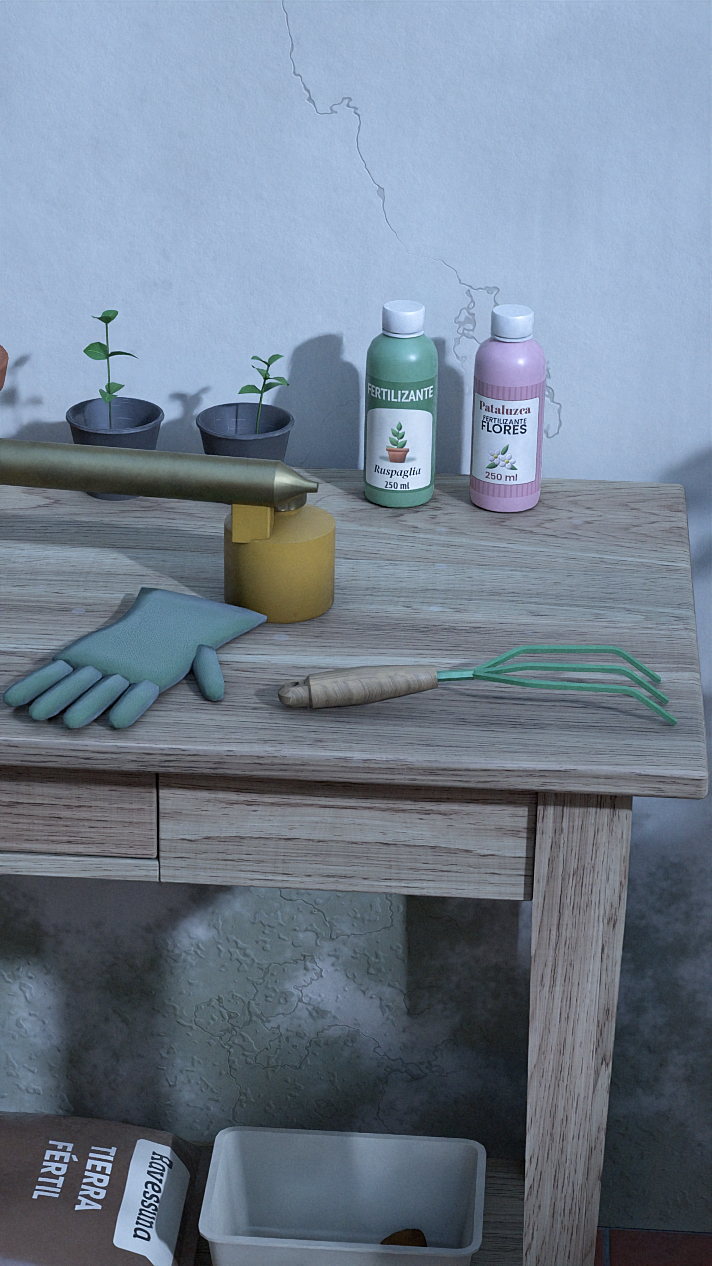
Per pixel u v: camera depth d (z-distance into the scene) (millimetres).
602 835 2145
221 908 2800
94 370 2584
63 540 2417
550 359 2550
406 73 2455
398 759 2077
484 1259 2637
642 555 2411
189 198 2513
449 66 2450
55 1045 2878
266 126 2483
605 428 2572
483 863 2171
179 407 2593
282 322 2553
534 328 2539
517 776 2074
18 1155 2617
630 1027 2822
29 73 2478
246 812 2168
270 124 2482
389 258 2523
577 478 2594
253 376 2576
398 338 2441
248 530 2247
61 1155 2622
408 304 2449
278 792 2159
